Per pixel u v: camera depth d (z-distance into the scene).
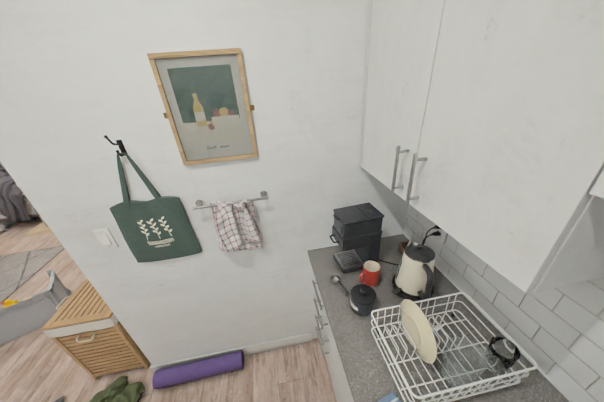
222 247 1.238
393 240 1.422
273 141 1.060
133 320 1.439
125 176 1.023
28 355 1.923
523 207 0.439
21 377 1.771
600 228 0.398
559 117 0.366
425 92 0.647
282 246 1.359
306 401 1.502
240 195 1.160
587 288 0.614
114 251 1.190
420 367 0.803
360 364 0.826
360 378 0.788
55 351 1.936
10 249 3.377
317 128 1.066
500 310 0.877
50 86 0.832
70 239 1.119
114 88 0.866
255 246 1.290
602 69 0.313
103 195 1.046
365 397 0.740
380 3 0.794
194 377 1.614
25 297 2.508
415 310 0.767
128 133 0.945
